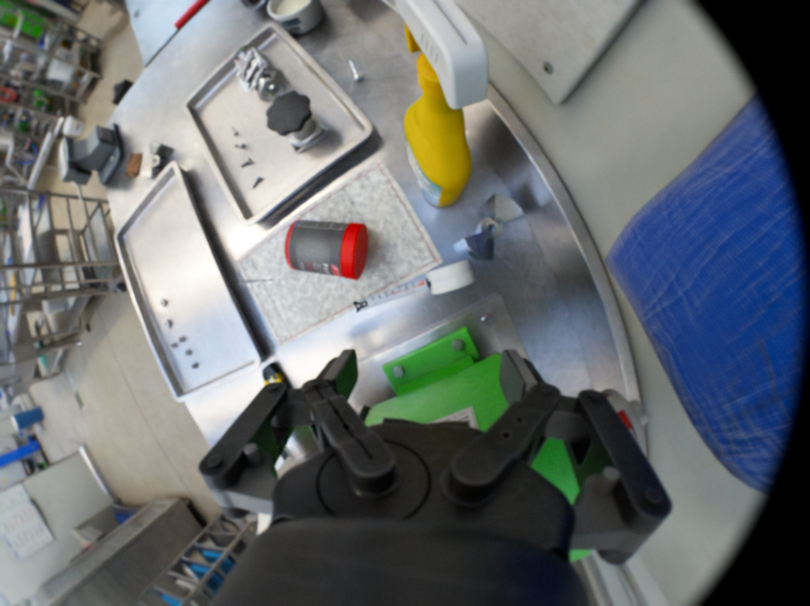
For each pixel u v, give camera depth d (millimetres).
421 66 131
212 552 1316
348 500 60
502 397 178
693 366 50
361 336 405
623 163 124
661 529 160
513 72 175
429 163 233
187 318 515
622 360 206
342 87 359
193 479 2039
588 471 58
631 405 133
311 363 439
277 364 460
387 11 244
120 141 551
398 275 372
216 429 541
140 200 494
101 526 2511
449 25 89
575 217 210
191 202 446
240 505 72
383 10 249
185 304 512
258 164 419
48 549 1714
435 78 130
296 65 372
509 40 138
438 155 213
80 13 2233
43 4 1550
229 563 1233
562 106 150
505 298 332
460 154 209
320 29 351
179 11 445
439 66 110
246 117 415
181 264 502
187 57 449
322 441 96
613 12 54
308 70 367
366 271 386
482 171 318
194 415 560
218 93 428
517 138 218
